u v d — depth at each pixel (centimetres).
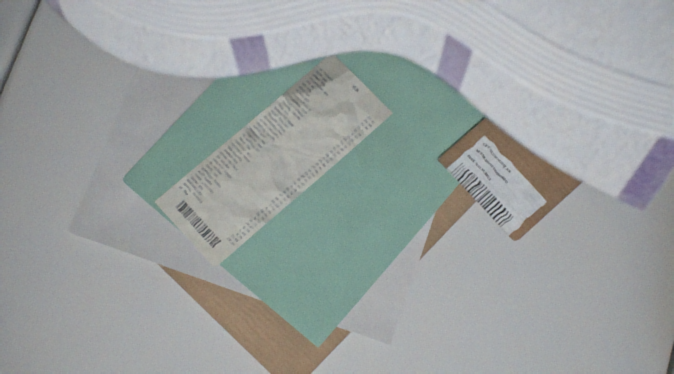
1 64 106.6
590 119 35.7
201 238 101.6
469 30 34.7
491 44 34.6
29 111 105.1
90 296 100.5
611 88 33.3
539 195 103.3
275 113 105.0
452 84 39.7
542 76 34.5
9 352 99.0
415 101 105.6
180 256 101.1
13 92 105.6
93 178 103.3
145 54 38.4
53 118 105.0
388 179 103.5
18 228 102.0
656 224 103.2
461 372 99.2
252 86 105.7
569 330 100.4
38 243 101.7
